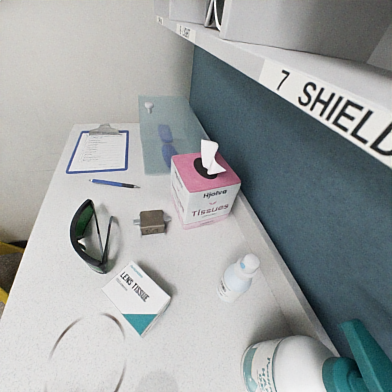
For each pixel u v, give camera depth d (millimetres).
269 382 172
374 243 190
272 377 168
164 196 462
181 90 757
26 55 550
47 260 320
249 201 423
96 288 299
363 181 194
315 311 274
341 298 232
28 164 806
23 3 472
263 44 137
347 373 126
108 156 544
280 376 159
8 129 684
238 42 130
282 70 80
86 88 661
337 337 242
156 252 356
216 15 194
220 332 278
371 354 111
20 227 1065
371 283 196
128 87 697
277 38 137
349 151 205
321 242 253
